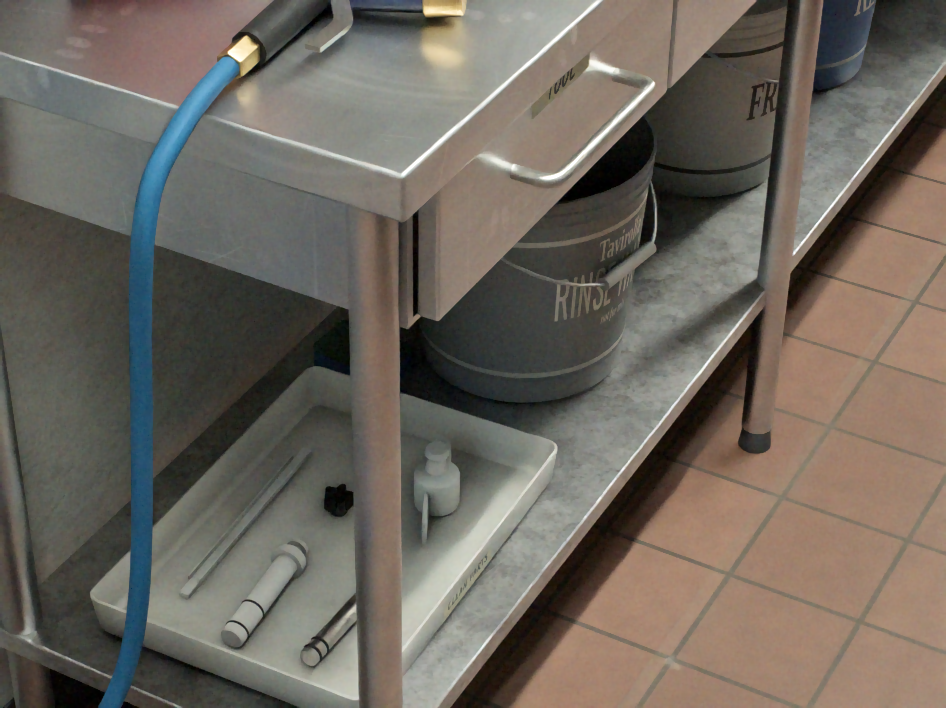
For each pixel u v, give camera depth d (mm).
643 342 2425
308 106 1531
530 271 2192
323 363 2361
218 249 1674
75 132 1685
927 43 3021
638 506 2572
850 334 2867
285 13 1587
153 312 2181
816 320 2892
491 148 1606
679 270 2545
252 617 2015
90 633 2030
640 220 2271
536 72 1603
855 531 2540
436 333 2325
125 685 1744
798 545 2518
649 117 2628
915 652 2375
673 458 2647
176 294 2211
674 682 2332
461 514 2173
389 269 1555
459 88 1556
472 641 2028
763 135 2648
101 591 2026
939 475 2627
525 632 2392
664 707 2301
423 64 1584
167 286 2190
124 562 2052
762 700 2311
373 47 1605
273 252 1645
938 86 3425
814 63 2348
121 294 2118
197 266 2231
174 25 1629
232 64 1537
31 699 2078
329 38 1575
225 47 1602
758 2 2539
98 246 2057
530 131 1662
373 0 1629
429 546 2133
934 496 2594
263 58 1565
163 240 1700
